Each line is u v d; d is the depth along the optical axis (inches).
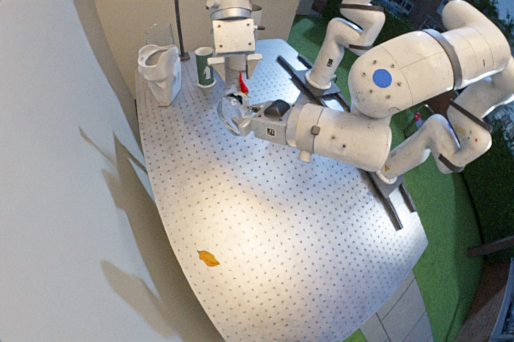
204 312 28.12
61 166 10.07
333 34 18.90
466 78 3.99
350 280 17.10
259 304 15.00
